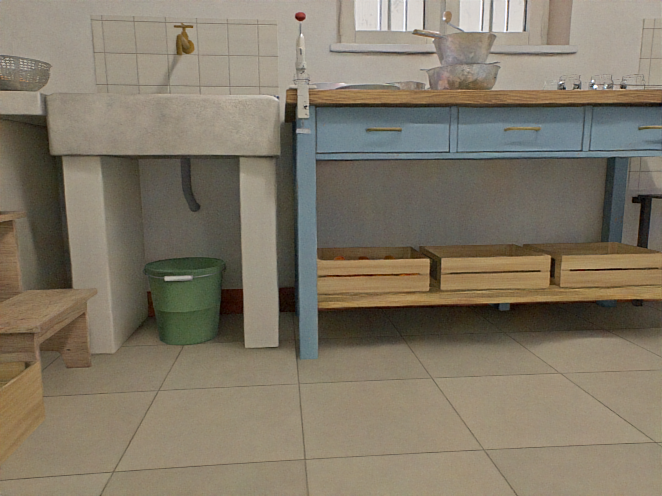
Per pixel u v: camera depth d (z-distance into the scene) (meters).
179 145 1.648
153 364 1.683
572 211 2.346
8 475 1.087
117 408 1.377
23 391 1.207
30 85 1.695
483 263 1.841
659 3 2.239
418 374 1.584
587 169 2.322
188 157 1.917
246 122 1.656
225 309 2.256
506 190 2.303
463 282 1.846
